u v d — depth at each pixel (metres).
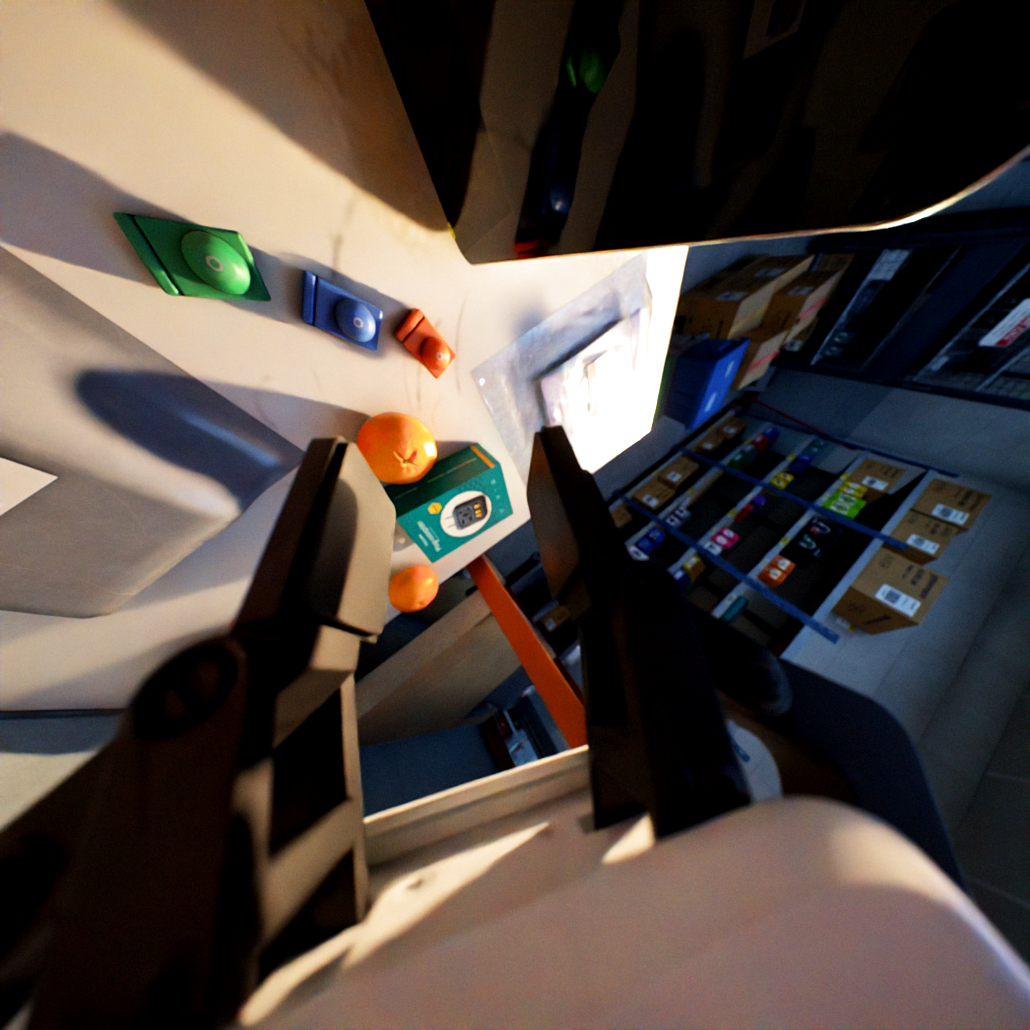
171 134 0.111
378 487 0.067
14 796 0.175
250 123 0.119
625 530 2.454
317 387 0.186
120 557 0.146
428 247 0.178
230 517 0.167
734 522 2.592
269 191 0.131
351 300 0.159
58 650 0.186
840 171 0.054
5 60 0.089
